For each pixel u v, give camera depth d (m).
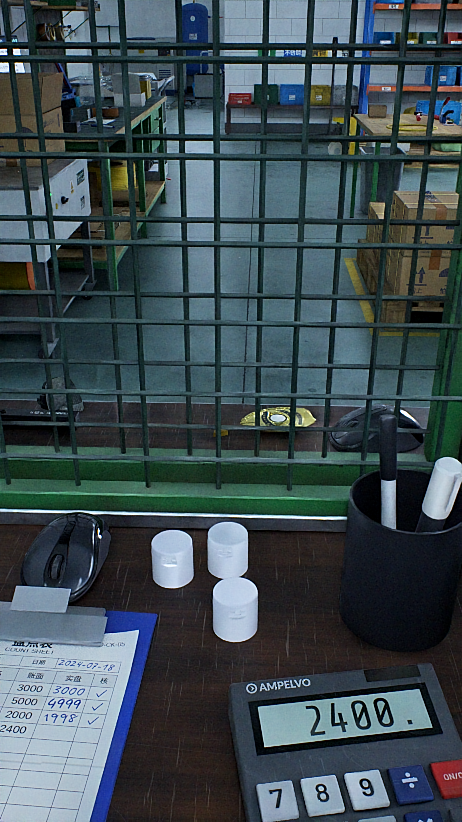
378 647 0.516
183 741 0.447
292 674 0.494
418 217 0.571
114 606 0.551
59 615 0.526
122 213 5.039
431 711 0.439
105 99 5.541
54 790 0.414
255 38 9.828
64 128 3.778
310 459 0.618
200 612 0.546
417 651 0.513
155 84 5.951
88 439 0.774
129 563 0.596
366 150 5.936
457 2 9.226
